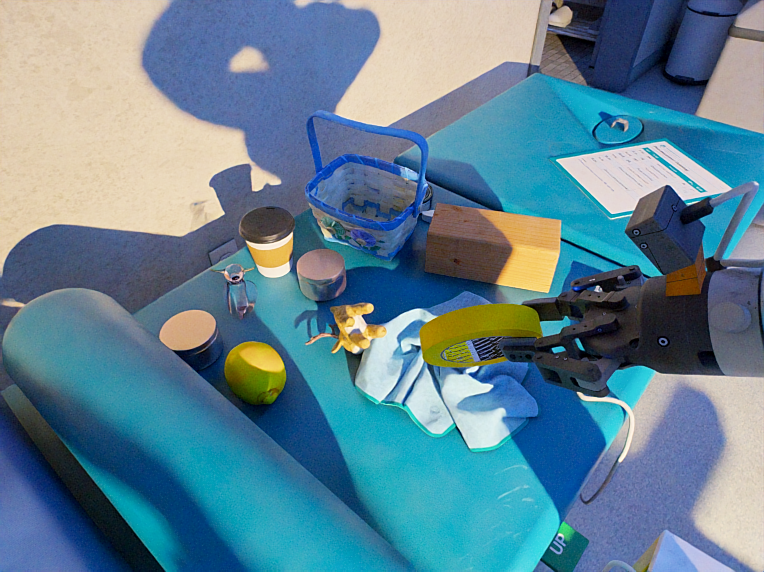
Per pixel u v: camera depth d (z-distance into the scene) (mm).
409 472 627
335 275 811
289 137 1154
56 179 827
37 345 599
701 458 1254
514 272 833
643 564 609
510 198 1046
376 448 651
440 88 1506
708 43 2658
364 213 992
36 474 554
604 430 668
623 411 692
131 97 857
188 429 508
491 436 647
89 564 480
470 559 556
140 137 899
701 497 1186
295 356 759
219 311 828
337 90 1200
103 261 952
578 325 421
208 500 458
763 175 1092
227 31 931
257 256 845
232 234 1157
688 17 2670
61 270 901
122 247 968
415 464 635
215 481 468
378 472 628
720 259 362
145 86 866
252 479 471
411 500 603
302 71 1098
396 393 694
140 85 859
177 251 1065
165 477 478
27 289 872
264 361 668
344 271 834
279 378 674
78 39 764
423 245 942
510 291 852
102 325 615
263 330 797
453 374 673
